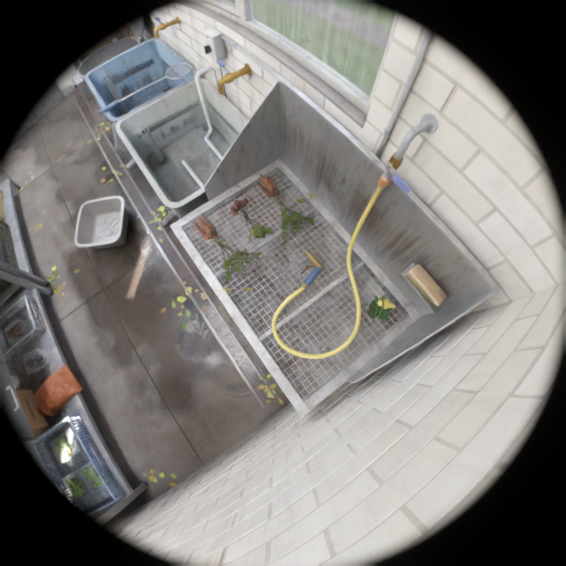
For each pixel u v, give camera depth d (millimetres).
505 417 331
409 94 573
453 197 652
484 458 295
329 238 1157
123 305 1963
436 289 817
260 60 965
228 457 1414
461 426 397
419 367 768
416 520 286
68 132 2536
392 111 650
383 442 532
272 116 1014
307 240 1268
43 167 2404
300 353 1000
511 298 657
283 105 964
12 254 1834
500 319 630
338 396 1099
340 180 967
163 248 2088
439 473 341
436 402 527
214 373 1812
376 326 1094
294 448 880
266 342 1080
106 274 2038
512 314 598
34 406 1504
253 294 1087
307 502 509
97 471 1334
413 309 1053
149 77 1834
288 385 979
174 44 1543
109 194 2262
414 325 982
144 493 1580
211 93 1418
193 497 1066
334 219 1177
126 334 1899
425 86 524
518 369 402
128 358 1847
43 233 2169
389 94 620
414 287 851
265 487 714
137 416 1731
